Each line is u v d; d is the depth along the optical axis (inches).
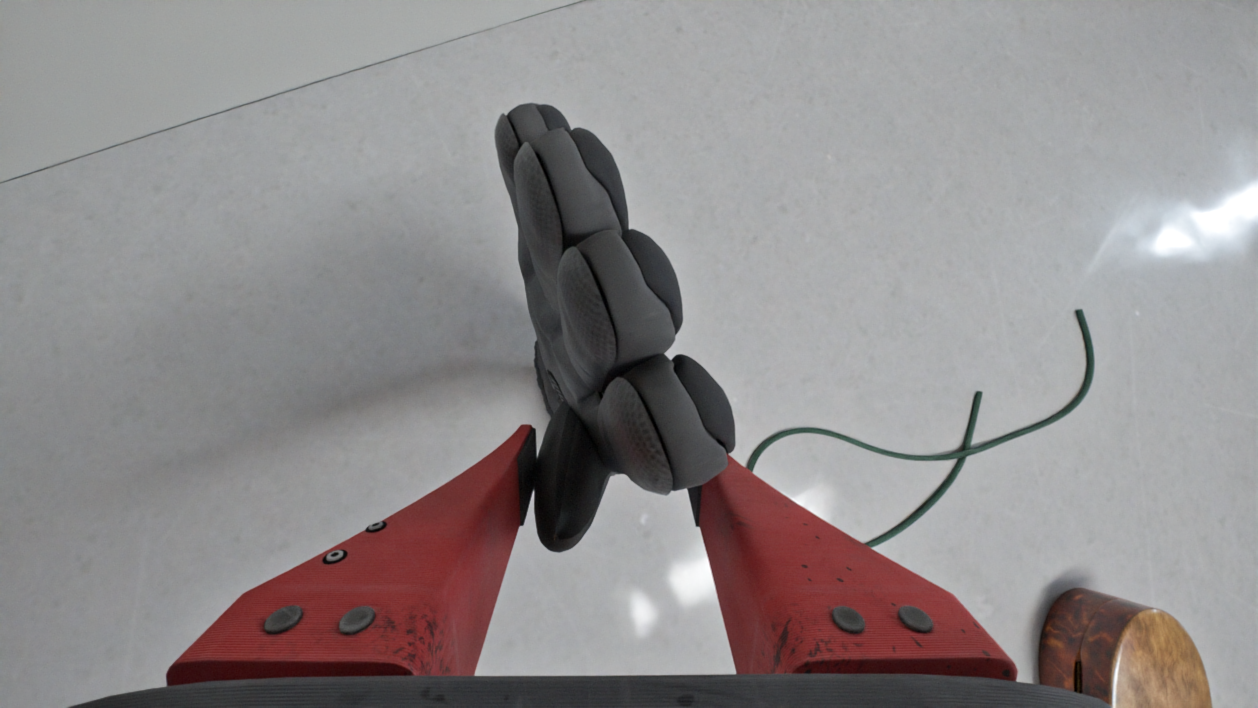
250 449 12.72
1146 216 17.45
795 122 16.67
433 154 15.02
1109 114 18.29
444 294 14.13
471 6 15.11
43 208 13.44
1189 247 17.36
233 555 12.16
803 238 15.75
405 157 14.90
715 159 16.03
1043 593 14.12
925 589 2.82
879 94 17.31
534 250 4.05
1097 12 19.38
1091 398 15.64
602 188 3.47
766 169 16.15
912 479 14.43
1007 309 16.00
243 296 13.52
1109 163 17.78
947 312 15.74
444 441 13.27
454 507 3.59
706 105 16.44
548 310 5.98
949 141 17.20
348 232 14.22
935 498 14.20
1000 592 14.00
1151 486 15.21
